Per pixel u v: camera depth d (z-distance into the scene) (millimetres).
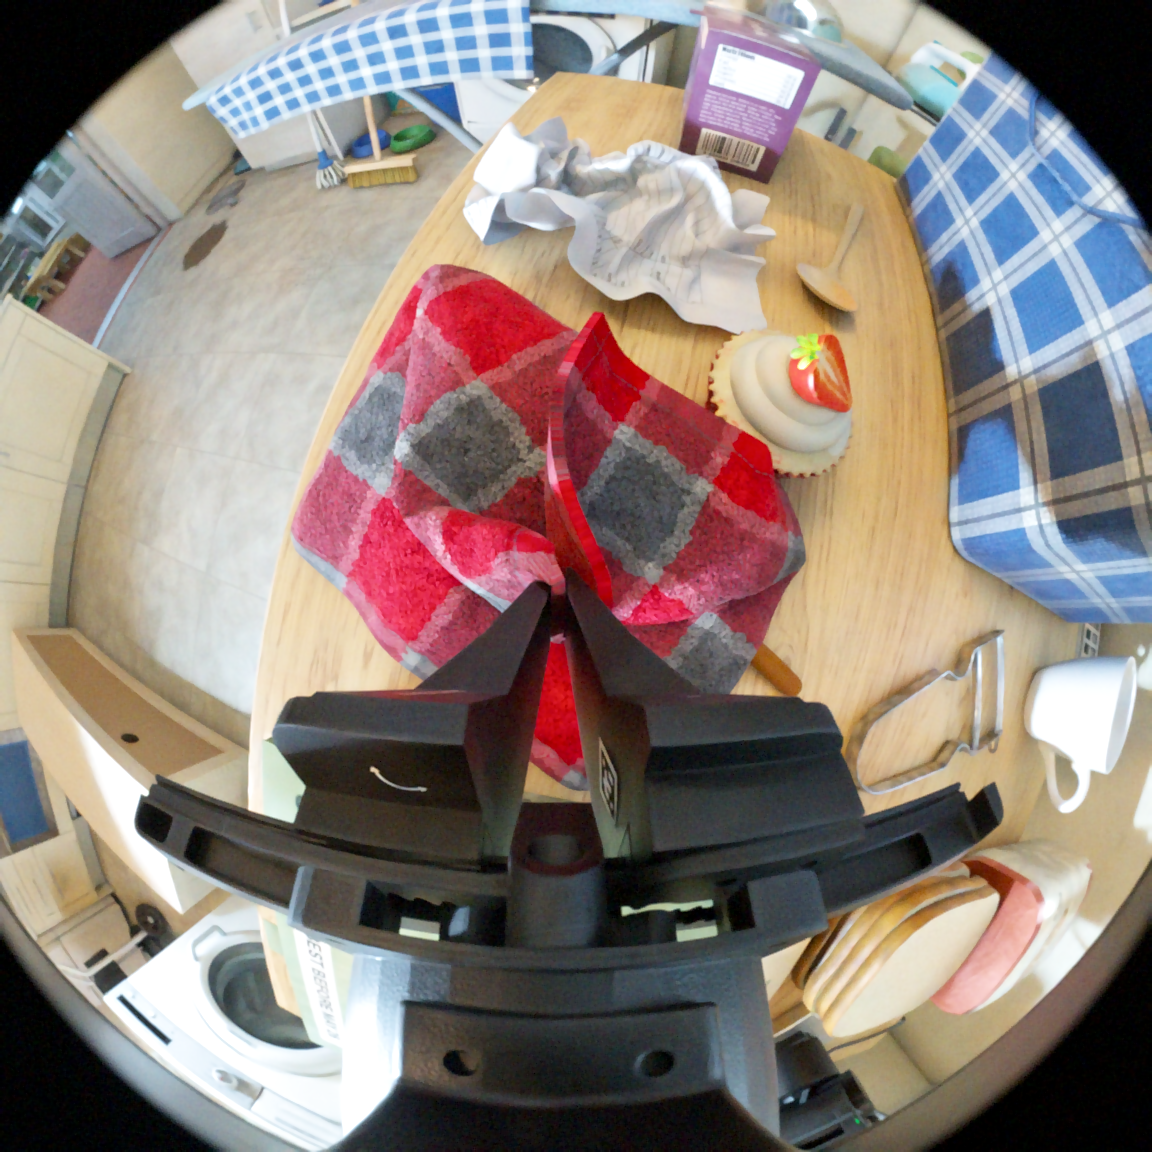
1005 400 142
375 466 164
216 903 884
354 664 190
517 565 115
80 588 934
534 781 189
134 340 987
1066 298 70
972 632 194
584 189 201
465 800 55
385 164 913
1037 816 233
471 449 153
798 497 196
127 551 945
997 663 193
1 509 441
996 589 196
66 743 518
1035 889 91
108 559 942
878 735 191
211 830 51
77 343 609
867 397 200
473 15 124
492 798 66
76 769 515
